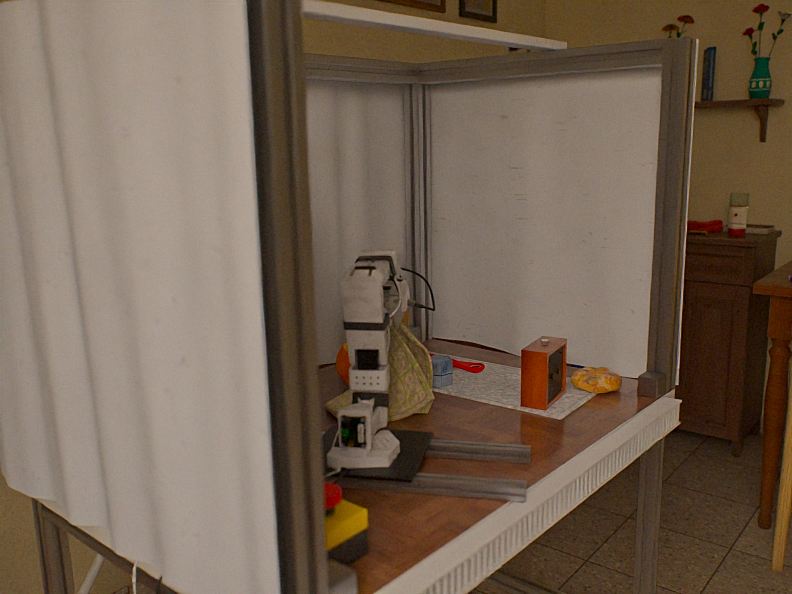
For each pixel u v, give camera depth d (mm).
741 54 2752
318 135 1444
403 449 1047
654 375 1314
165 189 680
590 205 1416
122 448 807
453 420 1221
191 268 679
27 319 924
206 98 612
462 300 1674
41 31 778
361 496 968
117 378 790
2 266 927
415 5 2484
